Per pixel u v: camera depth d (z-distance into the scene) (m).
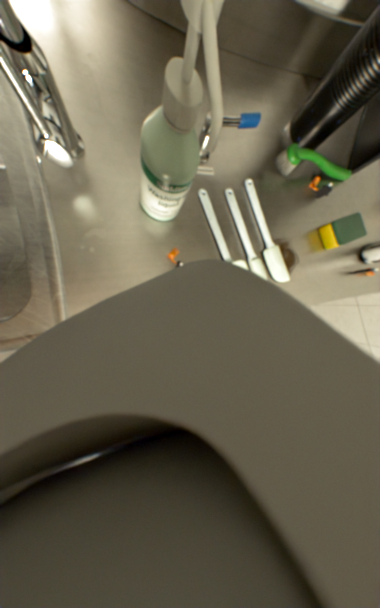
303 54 0.392
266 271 0.350
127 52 0.292
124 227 0.265
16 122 0.232
